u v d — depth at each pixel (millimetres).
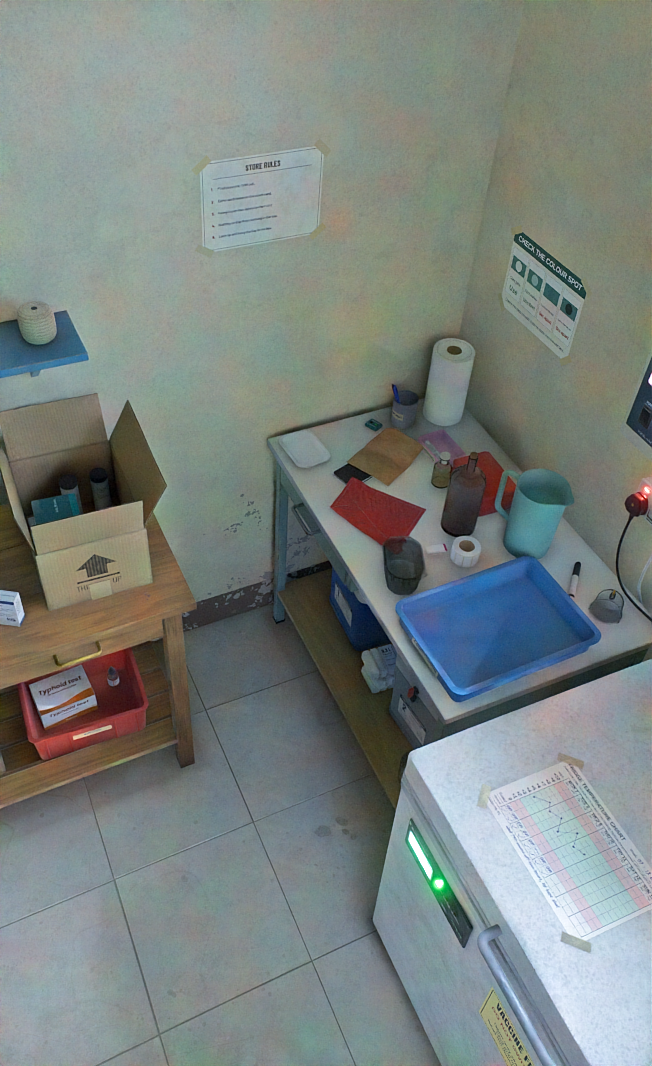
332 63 1998
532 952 1616
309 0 1893
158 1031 2301
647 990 1586
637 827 1782
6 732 2660
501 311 2477
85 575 2140
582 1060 1521
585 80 1983
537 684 2069
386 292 2482
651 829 1781
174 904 2503
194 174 2032
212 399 2481
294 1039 2298
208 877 2556
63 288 2085
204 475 2662
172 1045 2280
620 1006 1567
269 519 2914
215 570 2974
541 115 2135
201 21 1833
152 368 2331
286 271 2302
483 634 2153
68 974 2379
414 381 2762
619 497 2239
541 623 2183
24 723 2682
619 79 1898
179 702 2531
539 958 1610
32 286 2052
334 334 2505
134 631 2250
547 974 1594
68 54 1775
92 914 2479
